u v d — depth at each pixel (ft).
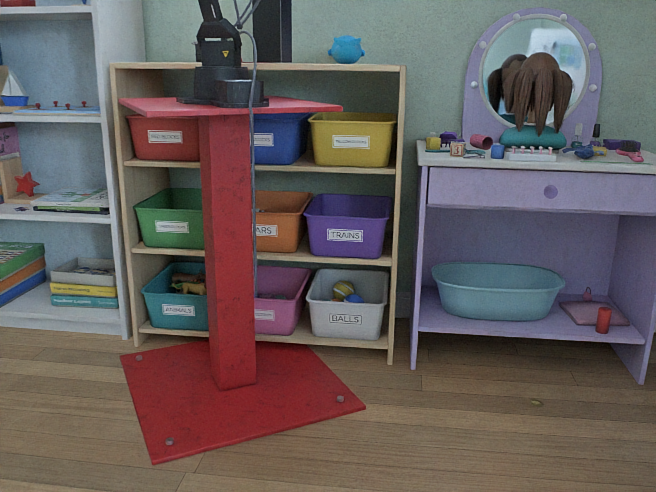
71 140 6.653
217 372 5.222
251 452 4.448
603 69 5.840
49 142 6.692
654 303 5.196
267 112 4.134
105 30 5.419
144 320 6.161
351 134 5.217
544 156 4.949
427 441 4.602
